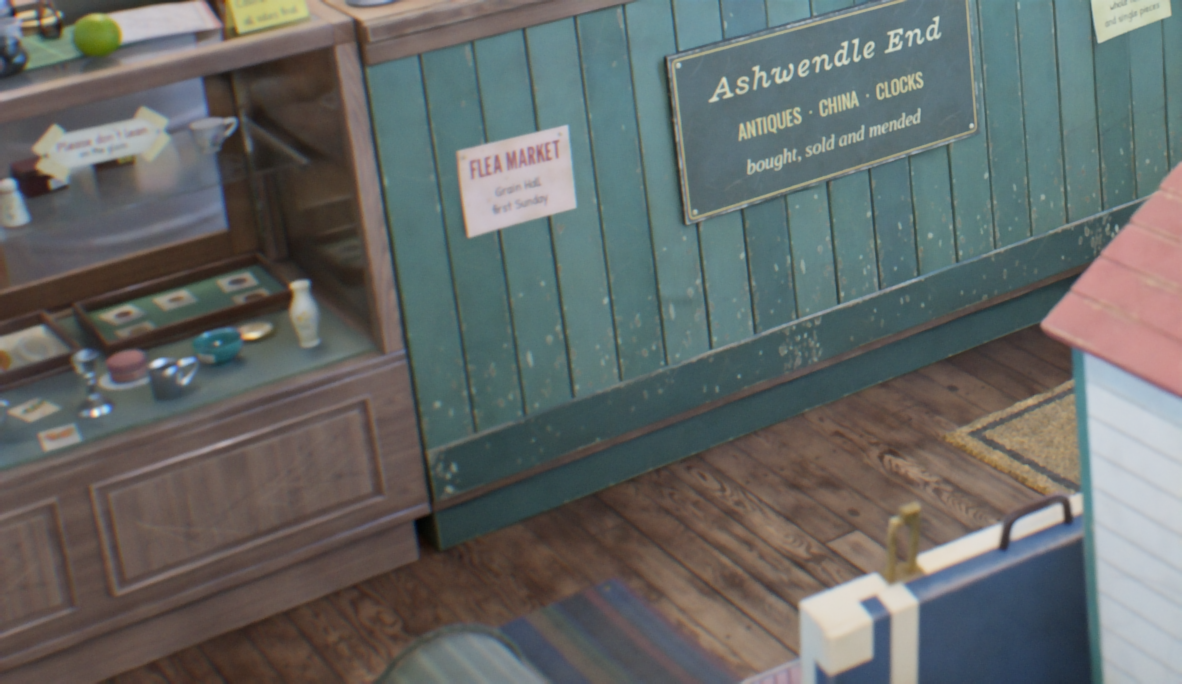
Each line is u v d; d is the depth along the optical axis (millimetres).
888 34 3902
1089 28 4201
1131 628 1802
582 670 3243
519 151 3519
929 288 4073
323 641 3373
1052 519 1970
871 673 1868
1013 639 1954
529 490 3688
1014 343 4232
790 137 3817
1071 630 1994
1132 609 1794
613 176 3634
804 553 3532
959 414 3962
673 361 3777
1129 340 1698
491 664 2057
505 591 3479
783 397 3970
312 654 3340
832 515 3643
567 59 3541
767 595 3418
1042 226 4228
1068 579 1965
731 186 3763
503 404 3592
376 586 3519
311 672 3293
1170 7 4318
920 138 3990
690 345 3792
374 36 3300
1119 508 1776
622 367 3716
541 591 3472
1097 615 1836
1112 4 4222
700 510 3688
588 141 3593
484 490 3602
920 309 4069
